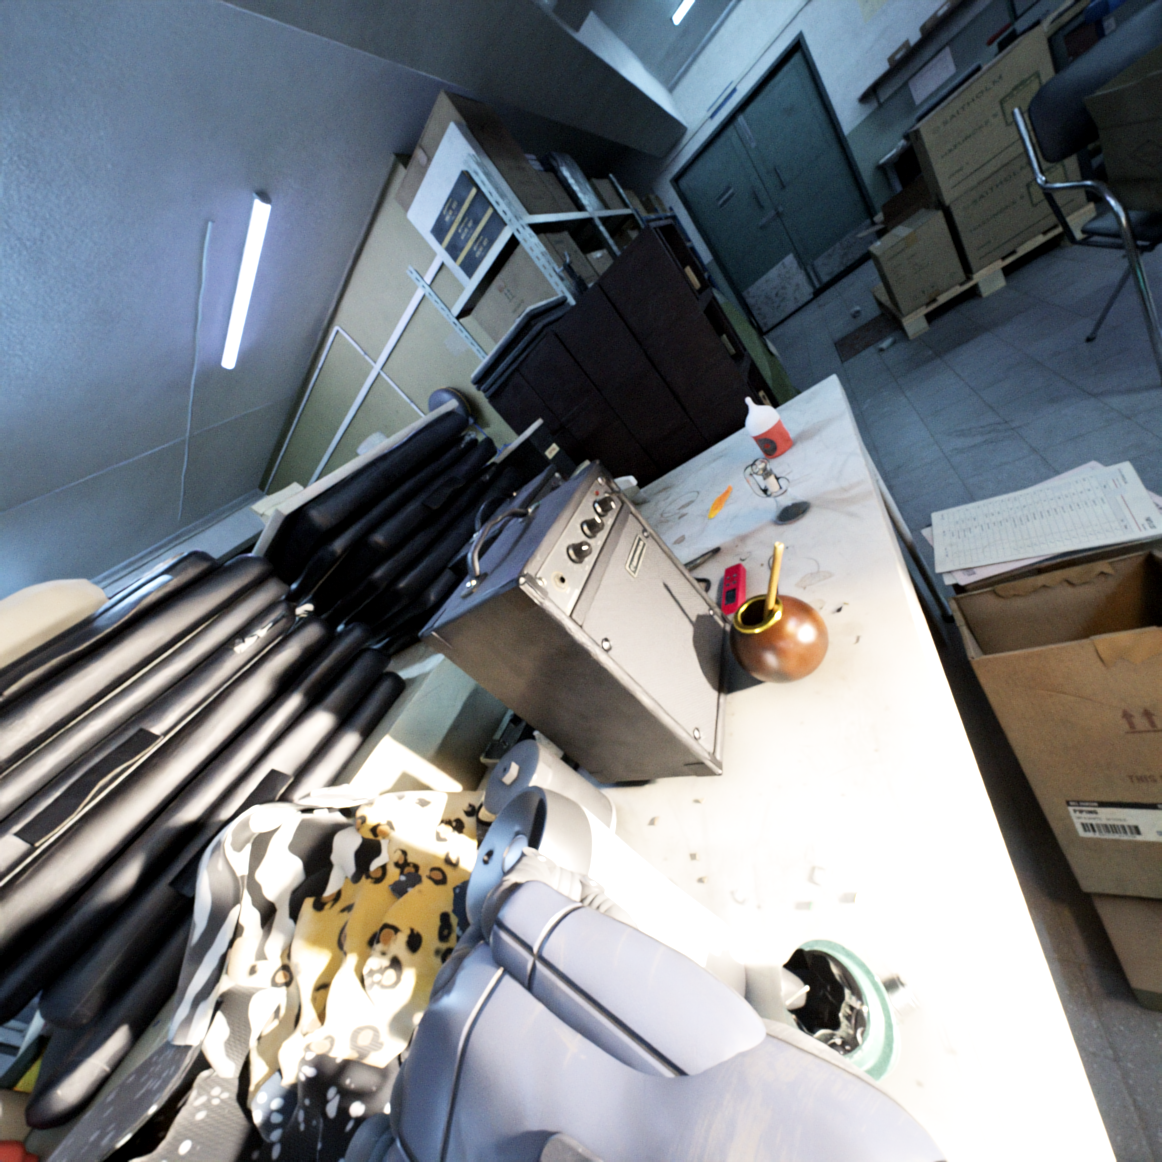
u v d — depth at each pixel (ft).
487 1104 0.265
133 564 12.660
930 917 0.787
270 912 1.165
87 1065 1.291
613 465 4.176
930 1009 0.711
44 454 7.136
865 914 0.850
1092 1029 1.984
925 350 7.712
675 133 13.967
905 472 5.675
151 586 1.701
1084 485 2.611
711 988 0.278
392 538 2.557
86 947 1.383
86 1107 1.283
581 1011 0.278
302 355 10.664
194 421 9.525
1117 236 3.984
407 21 4.288
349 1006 0.976
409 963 1.030
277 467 14.541
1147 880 1.907
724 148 14.810
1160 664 1.680
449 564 2.118
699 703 1.317
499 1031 0.285
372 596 2.642
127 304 6.074
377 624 3.042
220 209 5.963
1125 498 2.400
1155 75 3.160
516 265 6.078
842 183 14.453
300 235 7.439
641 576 1.349
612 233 10.601
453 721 2.235
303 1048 0.951
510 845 0.777
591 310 3.311
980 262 7.436
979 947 0.724
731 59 13.268
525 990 0.302
